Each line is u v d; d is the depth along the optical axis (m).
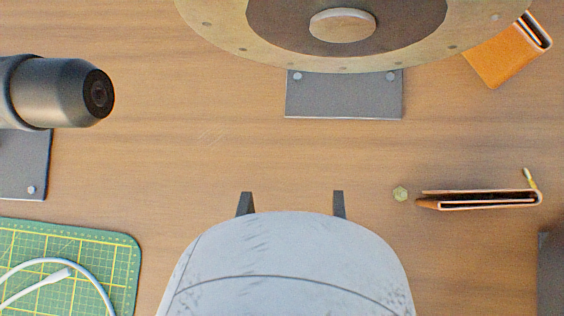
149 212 0.473
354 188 0.437
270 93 0.463
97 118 0.162
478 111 0.423
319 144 0.448
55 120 0.156
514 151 0.414
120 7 0.507
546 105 0.413
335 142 0.445
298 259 0.094
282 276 0.090
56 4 0.523
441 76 0.433
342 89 0.443
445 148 0.425
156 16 0.497
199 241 0.112
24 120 0.160
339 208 0.131
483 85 0.425
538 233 0.399
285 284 0.088
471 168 0.419
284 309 0.082
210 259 0.100
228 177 0.461
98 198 0.486
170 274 0.461
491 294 0.404
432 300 0.412
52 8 0.523
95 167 0.490
